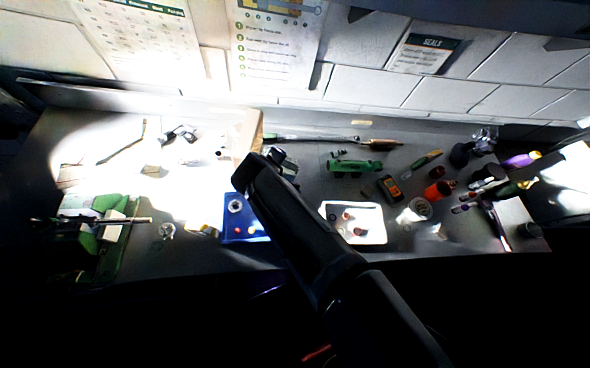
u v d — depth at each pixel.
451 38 0.792
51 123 0.843
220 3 0.638
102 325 1.272
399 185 1.032
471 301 1.744
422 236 0.935
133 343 1.261
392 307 0.206
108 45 0.721
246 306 1.270
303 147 1.021
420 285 1.718
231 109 0.947
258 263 0.762
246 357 1.320
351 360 0.196
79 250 0.605
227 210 0.819
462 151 1.180
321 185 0.950
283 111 0.985
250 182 0.411
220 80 0.868
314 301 0.234
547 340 1.734
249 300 1.287
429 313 1.639
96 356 1.218
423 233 0.943
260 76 0.859
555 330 1.781
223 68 0.822
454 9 0.444
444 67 0.900
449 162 1.165
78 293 0.597
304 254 0.252
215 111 0.950
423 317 1.617
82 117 0.876
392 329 0.195
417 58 0.844
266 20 0.680
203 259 0.734
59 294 0.583
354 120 1.080
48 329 1.235
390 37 0.766
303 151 1.011
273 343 1.220
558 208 1.090
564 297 1.924
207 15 0.663
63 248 0.591
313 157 1.007
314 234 0.272
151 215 0.764
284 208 0.311
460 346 1.585
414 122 1.133
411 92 1.014
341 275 0.226
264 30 0.706
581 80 1.048
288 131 1.045
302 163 0.981
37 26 0.678
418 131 1.209
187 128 0.945
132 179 0.804
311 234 0.271
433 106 1.106
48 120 0.846
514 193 1.052
